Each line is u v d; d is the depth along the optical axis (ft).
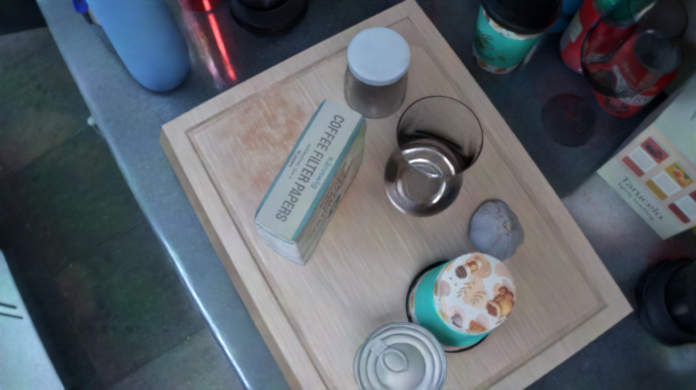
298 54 2.168
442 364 1.507
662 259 2.045
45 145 5.395
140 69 2.023
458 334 1.521
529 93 2.241
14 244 5.109
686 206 1.828
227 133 2.075
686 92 1.738
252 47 2.301
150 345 4.852
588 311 1.898
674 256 2.047
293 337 1.867
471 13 2.348
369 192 2.009
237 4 2.182
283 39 2.311
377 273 1.928
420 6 2.357
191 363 4.811
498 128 2.079
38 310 4.930
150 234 5.138
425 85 2.129
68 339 4.858
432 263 1.937
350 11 2.349
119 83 2.258
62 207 5.212
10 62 5.679
